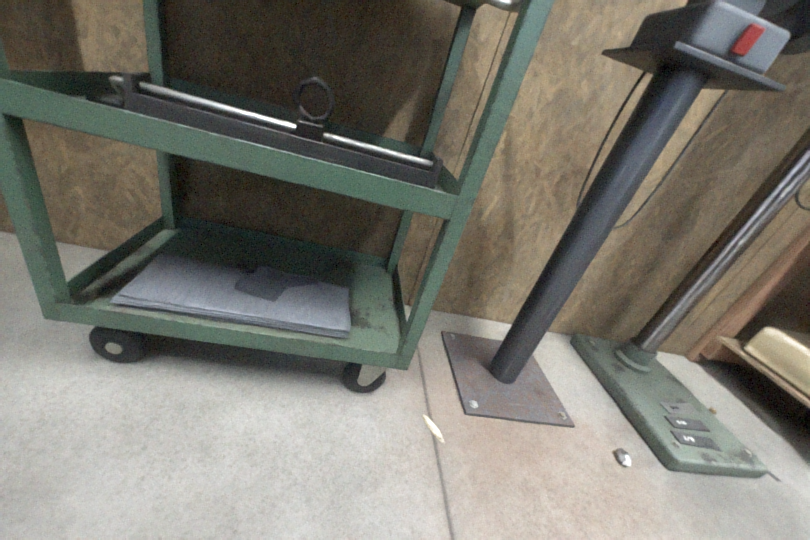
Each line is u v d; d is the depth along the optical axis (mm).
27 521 498
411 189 541
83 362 732
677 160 902
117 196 985
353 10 798
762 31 536
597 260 1219
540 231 1141
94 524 515
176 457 623
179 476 598
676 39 578
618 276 1264
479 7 811
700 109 970
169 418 680
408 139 958
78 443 600
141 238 879
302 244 1069
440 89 843
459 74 882
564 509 740
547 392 1041
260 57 833
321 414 779
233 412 727
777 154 1056
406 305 1268
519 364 982
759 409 1309
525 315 925
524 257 1191
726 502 877
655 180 1074
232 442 673
